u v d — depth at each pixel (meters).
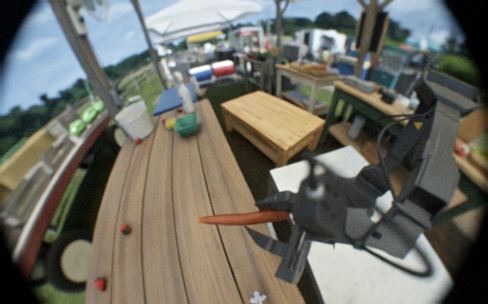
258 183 1.367
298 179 0.484
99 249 0.250
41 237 0.330
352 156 0.518
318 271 0.257
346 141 1.317
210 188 0.406
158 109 1.087
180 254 0.267
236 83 3.708
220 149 0.525
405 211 0.074
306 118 1.344
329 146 1.605
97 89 0.568
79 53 0.387
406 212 0.073
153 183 0.437
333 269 0.250
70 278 0.388
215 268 0.243
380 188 0.263
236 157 1.650
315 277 0.247
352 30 41.426
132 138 0.684
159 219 0.339
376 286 0.176
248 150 1.721
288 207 0.212
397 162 0.213
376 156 1.001
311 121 1.299
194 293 0.200
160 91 4.574
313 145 1.508
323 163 0.053
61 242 0.466
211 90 3.547
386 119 0.722
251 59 2.337
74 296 0.442
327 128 1.439
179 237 0.300
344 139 1.344
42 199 0.441
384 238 0.078
